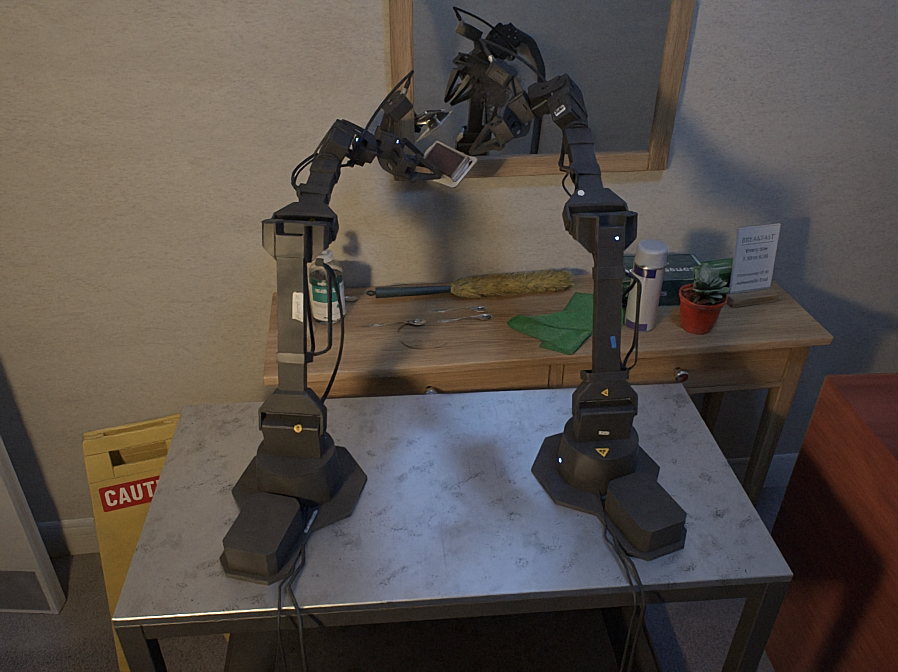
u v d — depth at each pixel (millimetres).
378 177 1652
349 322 1636
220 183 1609
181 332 1788
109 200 1595
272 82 1514
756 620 1162
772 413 1743
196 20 1434
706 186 1778
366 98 1557
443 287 1707
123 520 1683
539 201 1738
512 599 1082
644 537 1114
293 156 1600
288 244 1104
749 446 2269
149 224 1635
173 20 1428
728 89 1658
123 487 1661
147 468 1668
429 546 1145
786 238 1888
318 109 1555
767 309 1706
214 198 1625
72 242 1632
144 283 1707
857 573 1475
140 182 1584
